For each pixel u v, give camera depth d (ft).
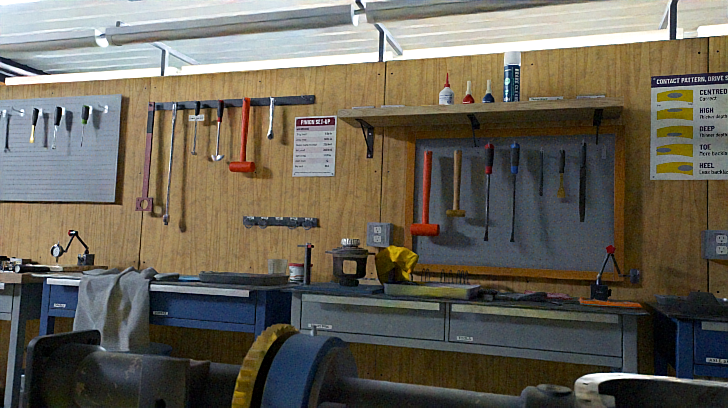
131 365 2.564
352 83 8.941
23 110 10.865
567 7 16.998
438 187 8.321
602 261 7.639
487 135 8.121
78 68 25.014
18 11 19.139
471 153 8.211
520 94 8.134
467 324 6.371
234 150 9.502
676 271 7.366
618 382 2.320
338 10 8.006
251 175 9.368
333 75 9.051
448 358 8.163
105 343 7.648
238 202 9.404
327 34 19.818
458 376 8.102
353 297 6.691
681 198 7.411
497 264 7.982
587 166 7.718
